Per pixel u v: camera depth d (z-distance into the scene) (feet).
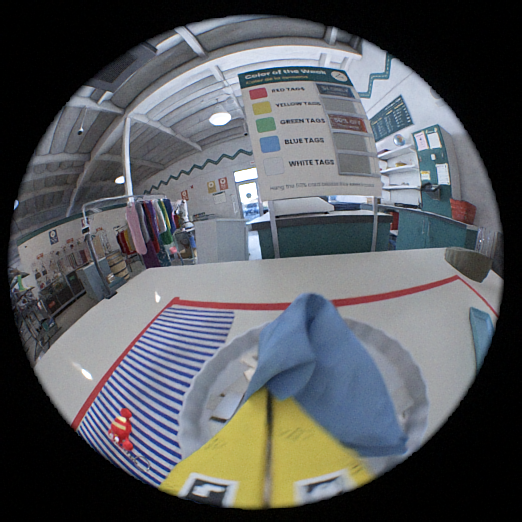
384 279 0.907
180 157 16.899
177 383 0.448
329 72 0.657
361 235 1.859
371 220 1.714
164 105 5.588
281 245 2.189
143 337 0.719
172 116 7.519
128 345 0.641
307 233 2.036
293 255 2.219
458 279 0.420
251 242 13.121
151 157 13.807
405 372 0.238
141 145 9.987
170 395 0.381
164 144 12.096
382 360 0.367
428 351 0.257
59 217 8.897
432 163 1.485
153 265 6.048
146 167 15.732
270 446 0.183
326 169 1.566
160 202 6.086
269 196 1.885
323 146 1.425
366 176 1.450
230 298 1.106
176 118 7.991
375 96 2.327
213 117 7.516
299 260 1.579
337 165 1.502
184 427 0.209
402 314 0.546
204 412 0.322
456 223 1.167
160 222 6.340
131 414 0.207
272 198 1.890
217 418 0.251
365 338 0.488
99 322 0.830
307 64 2.846
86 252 10.492
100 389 0.251
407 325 0.464
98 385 0.267
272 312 0.887
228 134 14.129
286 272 1.366
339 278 1.093
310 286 1.078
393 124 2.724
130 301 1.213
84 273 4.655
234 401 0.344
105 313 0.986
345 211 2.297
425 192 2.233
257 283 1.263
